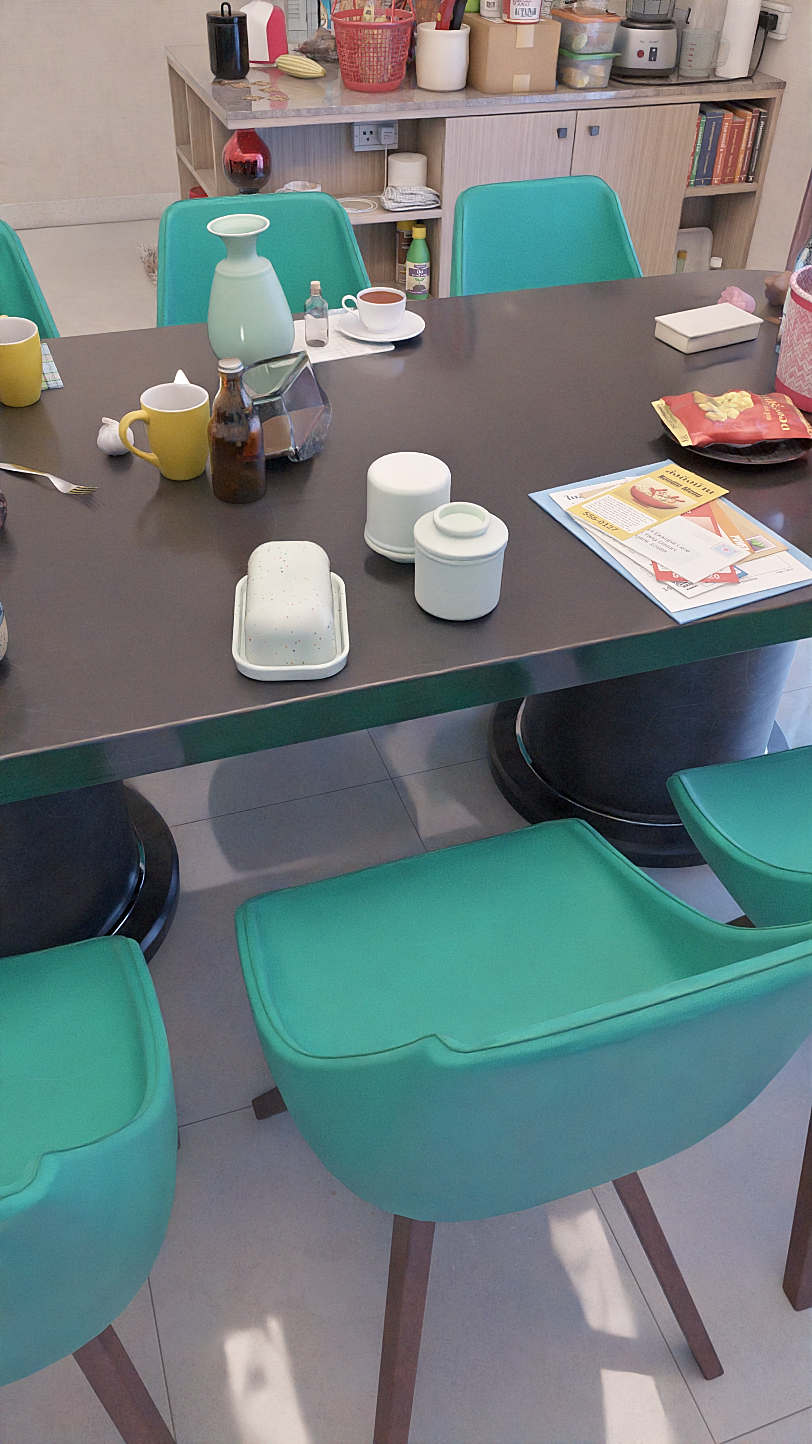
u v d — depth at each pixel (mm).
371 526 1345
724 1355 1391
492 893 1364
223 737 1165
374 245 3192
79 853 1666
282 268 2224
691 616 1291
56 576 1334
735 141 3154
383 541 1339
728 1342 1403
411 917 1333
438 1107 785
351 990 1250
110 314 3966
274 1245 1483
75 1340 869
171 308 2167
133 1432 1143
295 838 2047
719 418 1570
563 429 1661
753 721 1926
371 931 1316
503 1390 1356
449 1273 1460
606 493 1489
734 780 1525
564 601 1316
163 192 4761
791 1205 1539
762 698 1898
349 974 1267
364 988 1253
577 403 1730
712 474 1563
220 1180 1550
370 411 1694
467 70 2887
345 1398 1346
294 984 1248
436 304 2038
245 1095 1649
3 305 2095
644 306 2052
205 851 2018
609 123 2984
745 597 1324
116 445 1545
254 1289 1440
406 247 3155
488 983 1262
